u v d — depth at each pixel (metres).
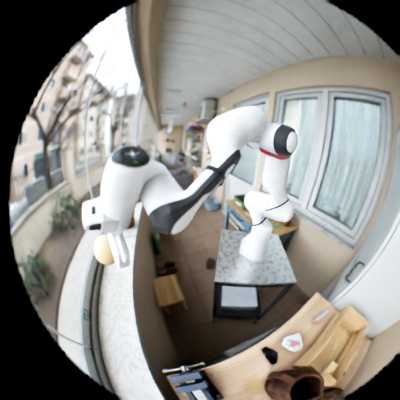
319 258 1.049
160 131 6.529
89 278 0.220
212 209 2.920
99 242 0.231
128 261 0.228
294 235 1.338
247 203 0.617
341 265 0.823
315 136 0.995
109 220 0.170
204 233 2.198
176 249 1.741
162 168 0.246
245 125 0.276
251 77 1.395
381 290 0.181
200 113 2.802
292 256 1.369
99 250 0.221
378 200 0.551
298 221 1.281
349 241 0.798
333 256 0.910
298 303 1.107
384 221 0.312
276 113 1.325
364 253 0.422
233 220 2.708
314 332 0.271
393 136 0.301
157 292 0.826
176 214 0.216
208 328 0.830
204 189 0.244
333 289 0.565
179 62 0.945
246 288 1.033
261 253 0.680
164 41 0.442
